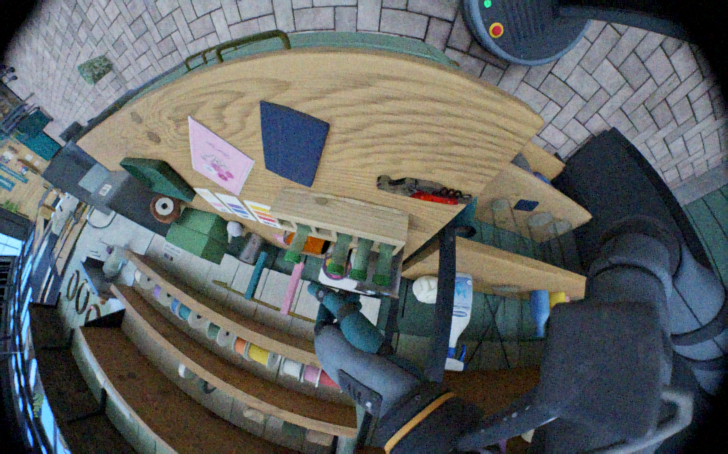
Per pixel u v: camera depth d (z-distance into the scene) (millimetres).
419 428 51
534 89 395
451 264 269
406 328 542
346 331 119
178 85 87
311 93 104
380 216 220
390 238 208
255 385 373
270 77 92
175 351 330
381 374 87
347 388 98
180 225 432
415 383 78
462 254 303
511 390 259
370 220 216
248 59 80
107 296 359
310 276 609
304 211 218
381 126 122
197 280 546
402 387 78
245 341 394
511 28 190
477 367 479
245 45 337
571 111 359
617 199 276
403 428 55
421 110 100
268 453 273
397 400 74
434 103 92
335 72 87
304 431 292
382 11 351
